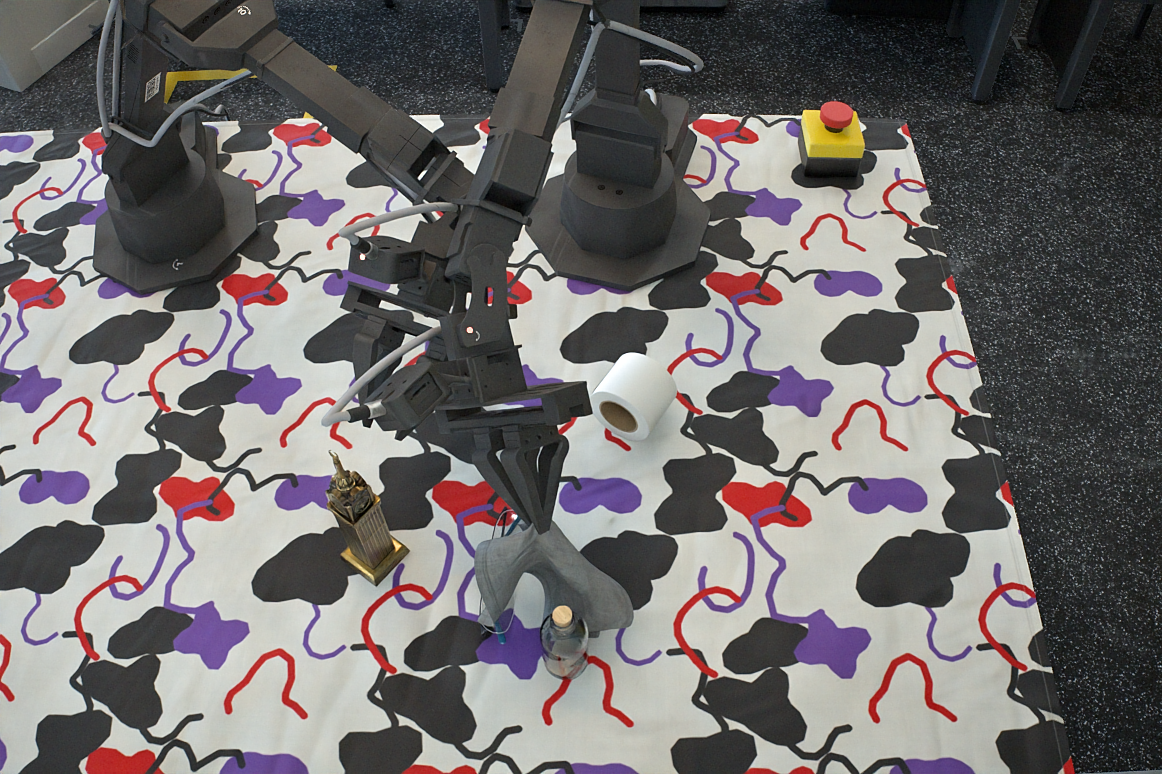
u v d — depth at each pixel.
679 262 1.122
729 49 2.684
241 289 1.121
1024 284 2.155
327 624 0.878
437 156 0.868
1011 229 2.260
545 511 0.772
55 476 0.973
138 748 0.808
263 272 1.136
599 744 0.812
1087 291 2.143
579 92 2.571
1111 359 2.027
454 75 2.626
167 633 0.872
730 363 1.047
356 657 0.859
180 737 0.815
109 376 1.049
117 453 0.989
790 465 0.972
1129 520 1.796
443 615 0.883
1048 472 1.863
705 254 1.142
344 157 1.255
